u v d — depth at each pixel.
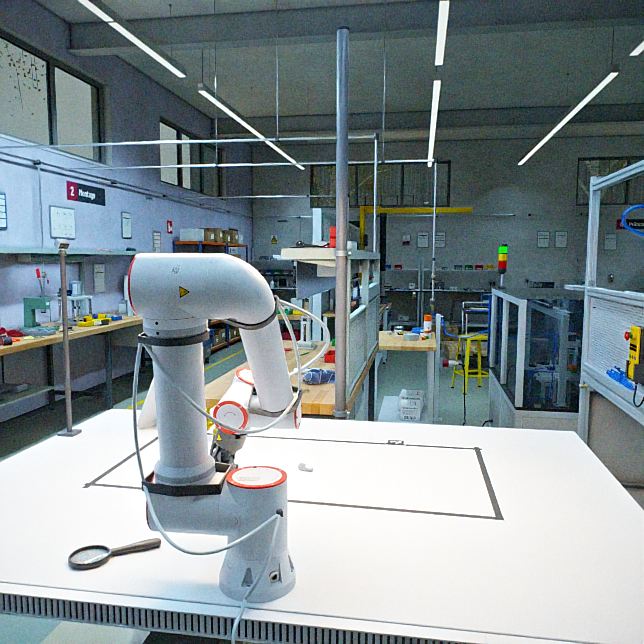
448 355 9.399
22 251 5.318
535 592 1.142
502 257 5.065
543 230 12.463
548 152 12.289
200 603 1.108
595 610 1.084
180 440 1.104
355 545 1.327
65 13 6.140
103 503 1.549
